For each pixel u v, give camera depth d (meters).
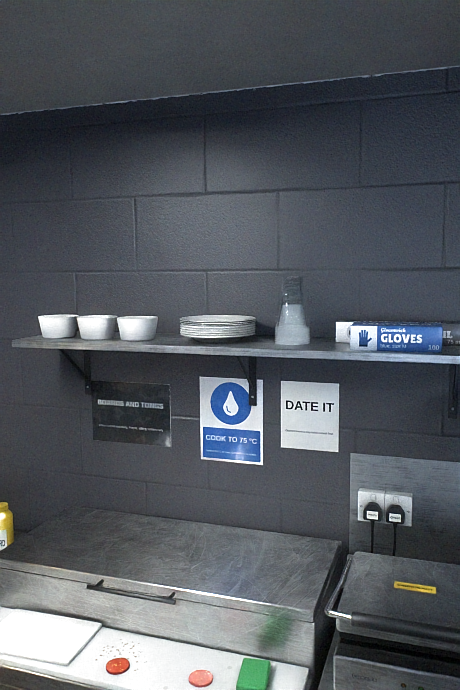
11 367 2.122
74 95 1.807
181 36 1.351
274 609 1.451
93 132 1.916
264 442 1.860
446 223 1.623
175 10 1.213
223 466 1.913
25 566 1.671
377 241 1.685
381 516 1.714
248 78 1.660
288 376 1.811
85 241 1.972
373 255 1.692
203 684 1.376
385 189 1.662
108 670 1.428
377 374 1.728
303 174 1.726
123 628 1.598
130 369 1.976
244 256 1.810
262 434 1.856
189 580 1.566
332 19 1.266
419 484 1.722
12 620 1.624
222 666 1.448
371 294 1.707
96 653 1.501
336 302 1.740
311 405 1.797
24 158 2.006
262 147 1.754
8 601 1.710
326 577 1.578
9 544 1.952
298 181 1.733
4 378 2.137
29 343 1.762
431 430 1.700
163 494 1.992
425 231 1.642
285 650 1.459
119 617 1.598
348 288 1.725
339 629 1.312
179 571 1.613
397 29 1.324
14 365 2.117
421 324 1.498
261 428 1.855
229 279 1.833
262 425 1.853
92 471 2.068
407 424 1.718
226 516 1.930
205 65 1.549
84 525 1.906
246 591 1.511
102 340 1.750
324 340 1.697
